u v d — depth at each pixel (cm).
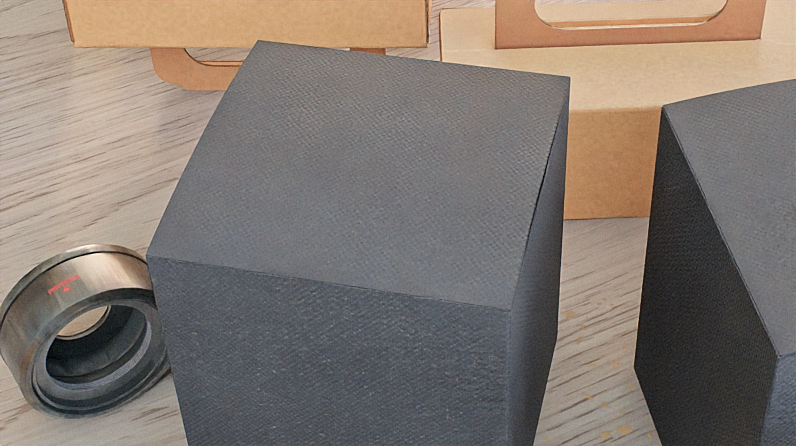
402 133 41.9
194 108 62.5
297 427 42.6
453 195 39.9
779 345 35.9
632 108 52.8
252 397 42.1
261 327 39.9
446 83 43.8
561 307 53.3
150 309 48.9
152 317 49.2
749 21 54.8
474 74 44.2
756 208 39.3
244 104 43.1
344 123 42.3
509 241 38.6
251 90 43.6
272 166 41.0
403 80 43.9
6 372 51.9
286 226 39.4
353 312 38.5
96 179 59.4
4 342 47.8
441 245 38.6
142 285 47.7
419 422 41.1
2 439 49.7
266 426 43.0
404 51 65.0
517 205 39.5
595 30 55.0
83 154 60.6
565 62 54.8
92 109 62.7
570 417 49.5
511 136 41.6
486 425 40.5
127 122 62.0
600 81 53.9
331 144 41.6
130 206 58.1
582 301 53.4
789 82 42.9
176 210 40.0
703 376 42.3
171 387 51.1
